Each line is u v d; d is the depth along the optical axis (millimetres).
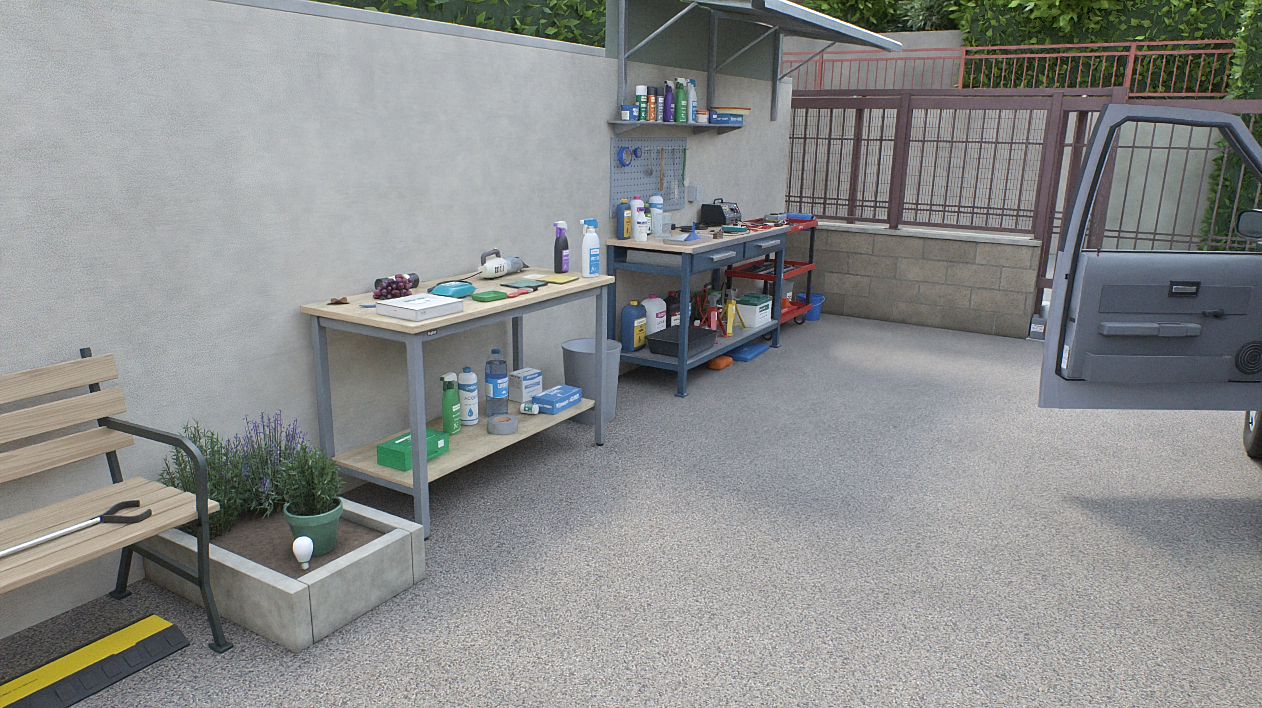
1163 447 4364
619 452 4149
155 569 2868
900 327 6949
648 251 5303
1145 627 2753
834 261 7284
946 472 3984
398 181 3639
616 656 2547
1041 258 6516
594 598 2858
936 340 6534
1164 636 2705
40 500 2608
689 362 5040
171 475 2959
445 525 3357
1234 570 3130
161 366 2871
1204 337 3737
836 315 7356
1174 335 3672
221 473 2886
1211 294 3686
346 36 3307
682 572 3037
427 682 2411
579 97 4649
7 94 2379
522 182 4343
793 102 7267
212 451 2821
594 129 4814
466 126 3940
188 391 2967
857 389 5246
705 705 2338
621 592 2898
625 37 4871
